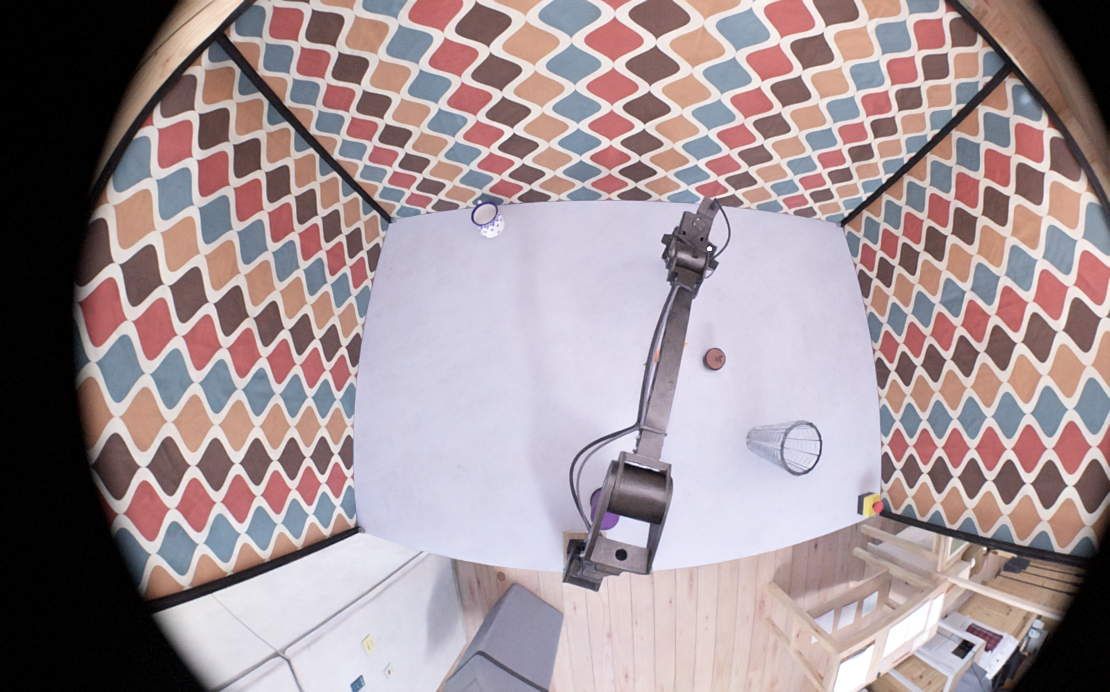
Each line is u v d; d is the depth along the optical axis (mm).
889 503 647
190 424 205
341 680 309
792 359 824
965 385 443
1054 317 187
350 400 738
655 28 395
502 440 755
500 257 892
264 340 427
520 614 1065
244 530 267
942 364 530
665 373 407
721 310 860
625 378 805
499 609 1046
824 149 632
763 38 378
